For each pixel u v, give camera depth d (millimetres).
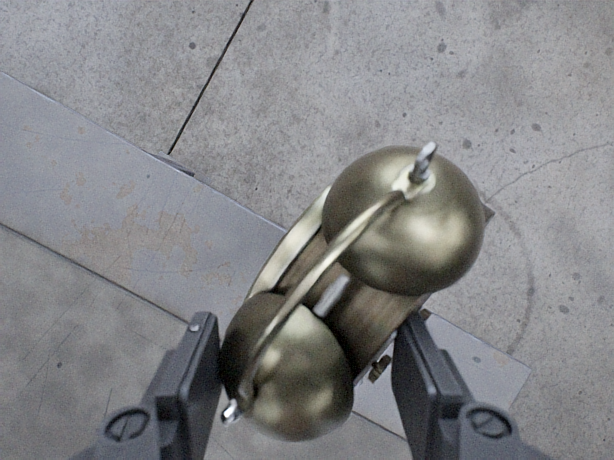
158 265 373
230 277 376
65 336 366
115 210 368
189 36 951
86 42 944
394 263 110
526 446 91
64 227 367
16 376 367
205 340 117
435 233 108
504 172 997
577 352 1033
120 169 366
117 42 946
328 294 121
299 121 972
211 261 374
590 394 1041
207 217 371
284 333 119
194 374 104
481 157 993
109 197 367
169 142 965
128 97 955
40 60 943
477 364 389
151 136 962
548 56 983
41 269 361
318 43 962
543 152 997
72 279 363
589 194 1008
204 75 958
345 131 977
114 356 368
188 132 965
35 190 364
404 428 122
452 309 1015
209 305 377
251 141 971
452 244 109
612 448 1052
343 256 119
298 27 958
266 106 967
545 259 1015
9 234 358
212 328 125
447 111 983
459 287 1012
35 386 368
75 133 363
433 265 110
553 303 1023
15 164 362
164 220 370
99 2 939
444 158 121
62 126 362
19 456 371
